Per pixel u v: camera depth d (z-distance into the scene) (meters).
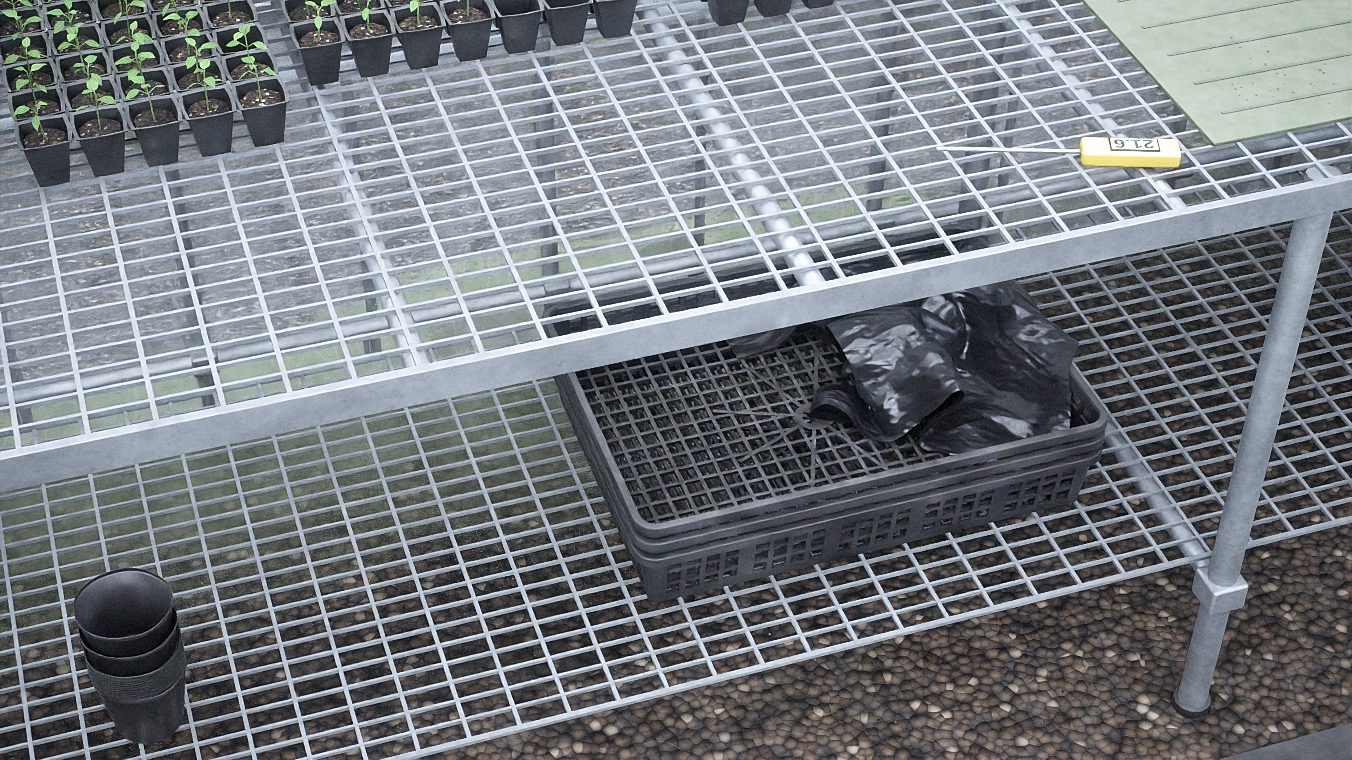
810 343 2.443
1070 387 2.296
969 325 2.408
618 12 1.991
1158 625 2.473
